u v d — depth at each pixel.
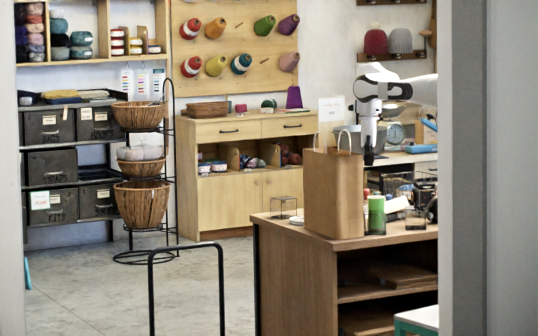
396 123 8.192
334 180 4.710
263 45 9.596
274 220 5.118
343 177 4.719
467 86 2.917
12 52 2.520
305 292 4.920
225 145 9.557
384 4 10.019
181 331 6.900
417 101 4.433
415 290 4.896
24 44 8.683
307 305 4.912
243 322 7.048
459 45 2.932
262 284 5.242
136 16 9.185
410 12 10.146
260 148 9.618
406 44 9.909
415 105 10.181
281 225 5.017
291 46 9.695
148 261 5.083
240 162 9.311
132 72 9.020
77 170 8.628
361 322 4.992
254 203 9.265
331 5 9.843
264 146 9.557
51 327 7.036
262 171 9.293
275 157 9.413
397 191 5.414
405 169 7.980
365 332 4.854
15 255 2.557
